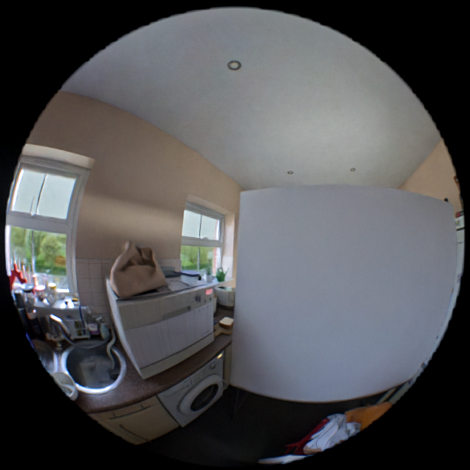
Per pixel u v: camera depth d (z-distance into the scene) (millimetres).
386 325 176
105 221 597
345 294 297
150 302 416
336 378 213
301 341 338
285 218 420
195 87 480
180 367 438
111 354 338
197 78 403
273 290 416
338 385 190
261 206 465
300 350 331
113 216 648
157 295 491
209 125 896
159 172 941
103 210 577
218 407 519
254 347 416
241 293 471
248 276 465
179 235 1175
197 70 334
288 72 314
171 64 234
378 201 255
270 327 401
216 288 1457
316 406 340
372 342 190
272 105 639
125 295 363
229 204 1901
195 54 199
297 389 279
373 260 259
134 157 715
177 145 1054
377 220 258
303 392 258
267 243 443
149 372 305
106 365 265
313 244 369
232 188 1967
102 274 559
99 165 485
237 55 234
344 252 316
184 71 321
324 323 314
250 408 512
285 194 425
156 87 390
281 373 339
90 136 333
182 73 334
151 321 403
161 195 988
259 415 408
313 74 263
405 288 161
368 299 248
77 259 404
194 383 445
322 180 1614
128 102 415
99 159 470
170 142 977
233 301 1357
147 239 896
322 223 359
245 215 492
